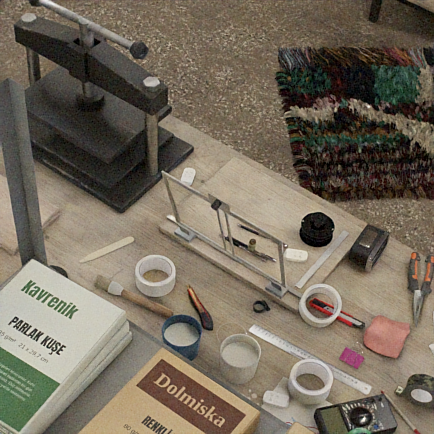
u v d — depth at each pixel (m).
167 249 2.375
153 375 1.541
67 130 2.424
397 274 2.365
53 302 1.585
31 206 1.647
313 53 4.364
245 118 4.059
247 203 2.474
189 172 2.546
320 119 4.030
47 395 1.462
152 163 2.476
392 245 2.430
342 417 2.043
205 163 2.590
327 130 4.008
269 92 4.187
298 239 2.400
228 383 2.119
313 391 2.064
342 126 4.045
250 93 4.174
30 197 1.627
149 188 2.500
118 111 2.485
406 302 2.306
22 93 1.426
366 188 3.792
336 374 2.151
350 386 2.131
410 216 3.729
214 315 2.246
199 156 2.607
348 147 3.957
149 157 2.459
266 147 3.944
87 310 1.578
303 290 2.290
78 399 1.560
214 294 2.288
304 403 2.089
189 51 4.353
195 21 4.516
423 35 4.567
